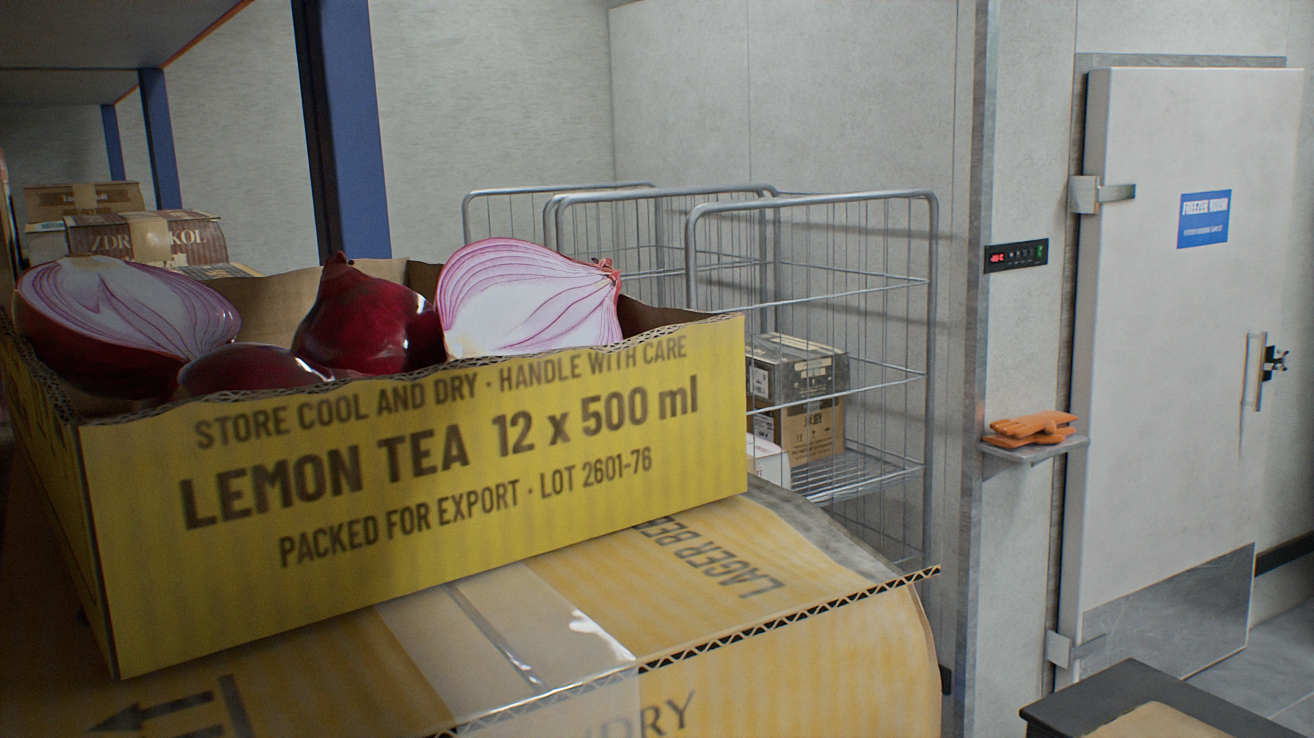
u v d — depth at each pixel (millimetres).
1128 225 2790
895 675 310
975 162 2587
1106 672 2159
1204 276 3024
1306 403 3641
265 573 267
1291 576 3804
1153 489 3074
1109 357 2847
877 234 2932
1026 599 2972
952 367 2758
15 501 398
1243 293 3151
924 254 2786
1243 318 3175
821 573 312
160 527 250
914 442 2926
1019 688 3028
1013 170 2632
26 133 3124
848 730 301
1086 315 2810
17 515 382
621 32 4002
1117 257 2789
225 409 254
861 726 304
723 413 355
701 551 324
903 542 2815
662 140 3858
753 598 291
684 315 378
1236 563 3407
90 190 2504
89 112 3201
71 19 1248
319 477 272
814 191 3144
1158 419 3025
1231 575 3403
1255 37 3095
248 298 538
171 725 237
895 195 2568
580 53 4040
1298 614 3797
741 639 271
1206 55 2983
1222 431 3223
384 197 812
